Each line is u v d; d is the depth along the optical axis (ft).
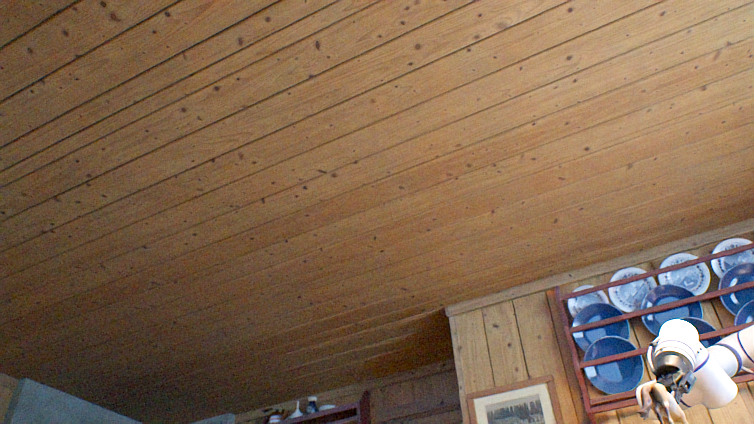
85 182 8.075
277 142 7.633
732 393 5.312
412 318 11.368
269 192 8.377
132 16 6.168
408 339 12.031
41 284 9.903
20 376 12.524
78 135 7.396
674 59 6.902
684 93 7.318
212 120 7.302
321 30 6.398
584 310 9.578
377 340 12.007
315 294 10.541
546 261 10.044
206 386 13.326
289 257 9.628
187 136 7.494
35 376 12.555
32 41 6.342
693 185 8.666
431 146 7.812
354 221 8.975
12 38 6.303
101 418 13.877
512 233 9.385
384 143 7.730
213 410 14.412
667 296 9.173
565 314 9.729
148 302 10.486
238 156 7.799
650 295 9.234
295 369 12.868
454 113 7.384
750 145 8.069
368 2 6.155
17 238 8.927
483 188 8.514
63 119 7.189
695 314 8.910
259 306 10.772
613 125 7.669
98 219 8.669
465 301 10.907
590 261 10.101
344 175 8.172
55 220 8.642
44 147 7.528
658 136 7.860
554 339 9.840
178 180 8.105
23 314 10.613
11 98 6.915
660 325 9.088
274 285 10.254
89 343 11.544
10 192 8.143
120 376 12.732
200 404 14.121
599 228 9.382
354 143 7.706
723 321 8.792
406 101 7.199
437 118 7.435
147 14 6.157
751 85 7.254
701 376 5.332
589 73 7.003
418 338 12.016
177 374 12.782
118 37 6.355
